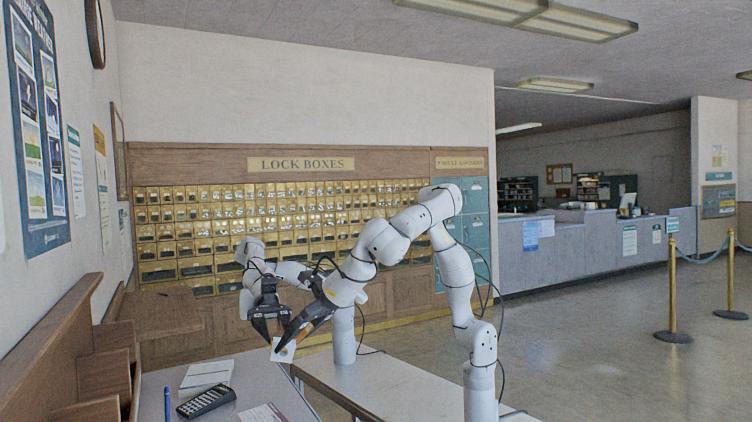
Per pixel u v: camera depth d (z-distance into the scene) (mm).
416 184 4859
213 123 3809
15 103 765
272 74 4048
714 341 3971
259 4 3262
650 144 9963
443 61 4954
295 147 4143
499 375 3454
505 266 5588
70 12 1405
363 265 887
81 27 1620
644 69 5705
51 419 790
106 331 1335
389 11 3490
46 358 659
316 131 4272
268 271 1349
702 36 4454
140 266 3563
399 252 856
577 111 8937
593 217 6425
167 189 3646
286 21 3607
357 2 3299
